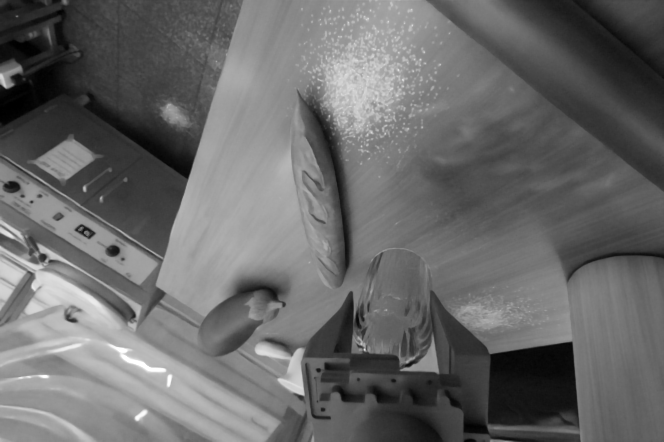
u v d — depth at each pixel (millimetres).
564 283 390
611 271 327
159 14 1344
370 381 197
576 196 311
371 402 194
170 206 1754
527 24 199
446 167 342
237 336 715
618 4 213
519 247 378
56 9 1437
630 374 265
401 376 193
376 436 183
